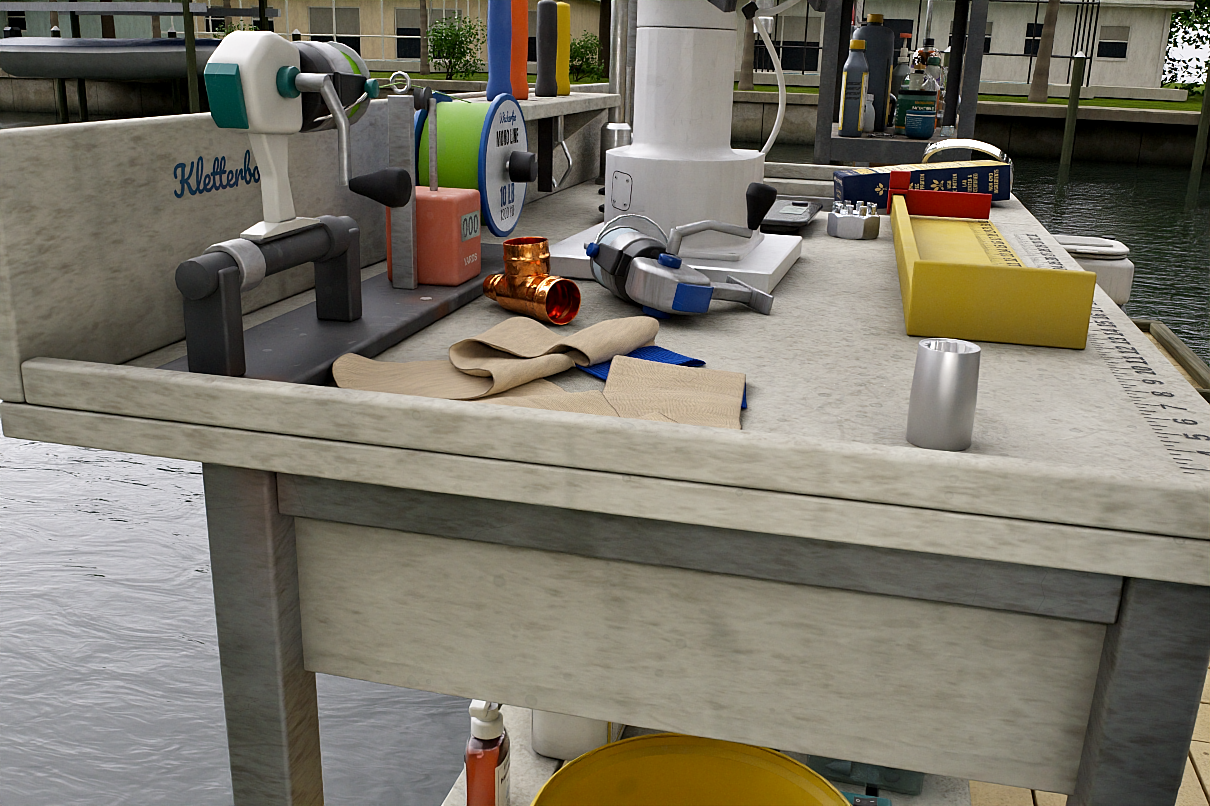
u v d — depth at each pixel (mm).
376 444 494
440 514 539
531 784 1224
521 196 896
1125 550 426
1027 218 1308
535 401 519
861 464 442
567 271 867
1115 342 723
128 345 608
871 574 495
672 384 577
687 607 540
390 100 722
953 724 524
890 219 1258
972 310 707
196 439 515
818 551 497
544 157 1182
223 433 510
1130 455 510
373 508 547
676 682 554
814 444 447
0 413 539
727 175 864
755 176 903
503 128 837
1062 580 474
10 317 522
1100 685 492
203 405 509
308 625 599
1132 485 419
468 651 578
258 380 509
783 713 545
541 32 1134
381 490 543
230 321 534
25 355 532
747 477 455
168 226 633
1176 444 527
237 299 538
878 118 2827
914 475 438
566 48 1188
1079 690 505
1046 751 517
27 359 534
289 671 591
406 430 487
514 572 558
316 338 625
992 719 519
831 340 704
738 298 775
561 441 470
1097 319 788
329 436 497
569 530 525
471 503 533
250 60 529
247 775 609
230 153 686
